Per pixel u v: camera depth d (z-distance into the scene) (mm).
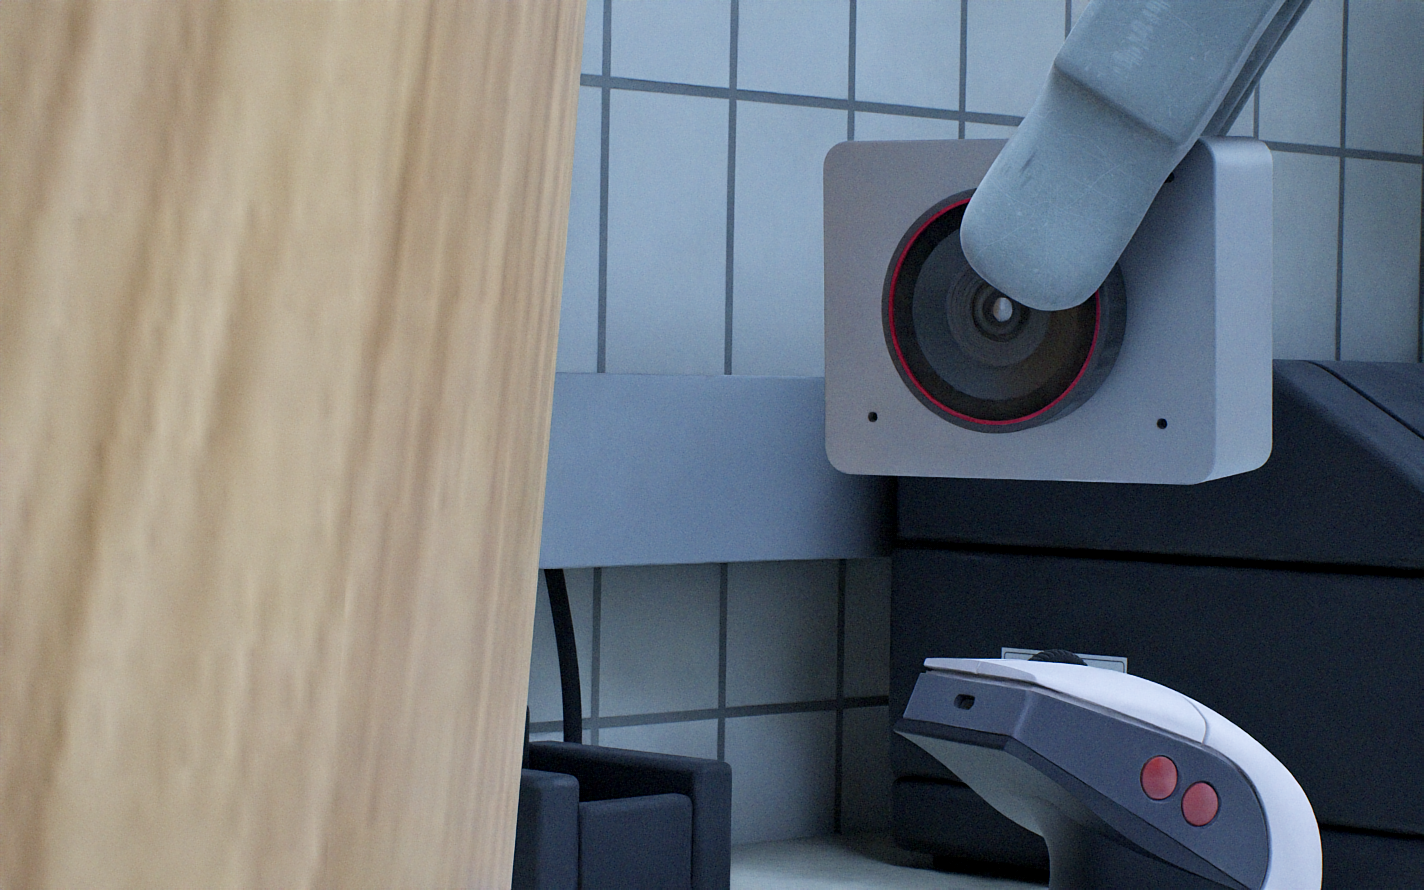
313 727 477
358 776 485
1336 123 1531
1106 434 526
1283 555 1121
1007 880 1203
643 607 1248
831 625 1317
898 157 538
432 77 484
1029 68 1387
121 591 455
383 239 479
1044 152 505
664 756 1004
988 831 1200
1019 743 931
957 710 957
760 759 1292
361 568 482
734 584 1280
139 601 456
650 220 1245
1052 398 522
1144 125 500
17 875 451
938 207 527
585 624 1229
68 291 447
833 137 1310
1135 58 499
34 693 450
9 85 441
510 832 539
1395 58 1560
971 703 960
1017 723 932
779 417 1217
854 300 542
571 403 1149
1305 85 1514
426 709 498
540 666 1215
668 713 1259
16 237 443
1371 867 1099
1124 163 504
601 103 1227
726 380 1199
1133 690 951
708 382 1193
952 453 537
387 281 480
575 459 1151
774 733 1297
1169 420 522
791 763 1304
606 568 1235
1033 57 1388
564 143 531
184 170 454
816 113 1303
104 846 457
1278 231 1504
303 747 476
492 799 523
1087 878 965
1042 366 523
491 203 501
